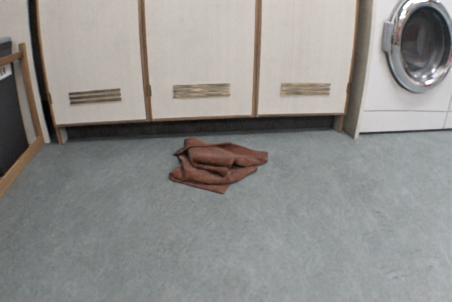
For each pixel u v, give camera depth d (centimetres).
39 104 100.8
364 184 82.9
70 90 95.8
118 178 86.9
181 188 82.9
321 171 90.5
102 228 66.4
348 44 98.6
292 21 93.3
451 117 116.9
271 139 111.7
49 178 85.1
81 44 89.0
